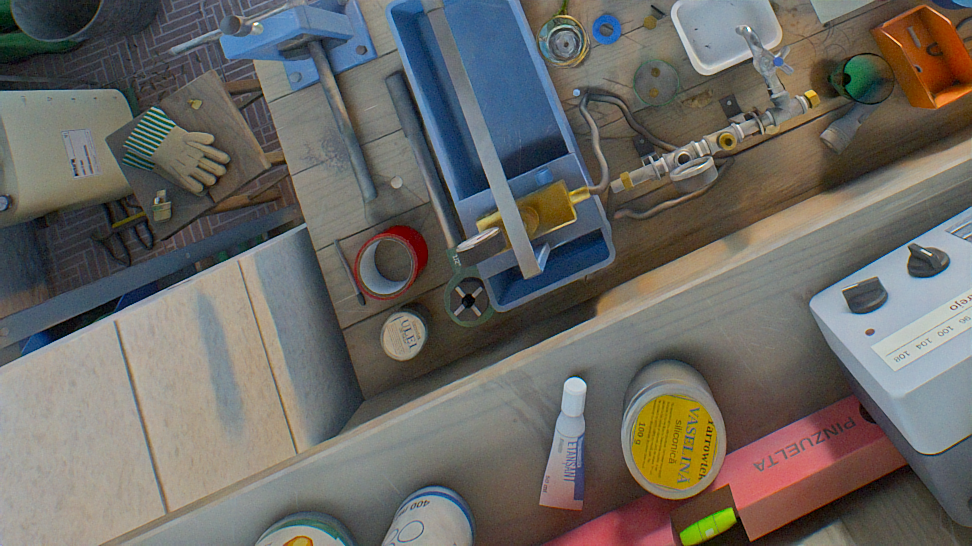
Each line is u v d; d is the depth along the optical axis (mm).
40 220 1483
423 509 391
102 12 1659
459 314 876
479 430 420
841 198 902
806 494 368
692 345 430
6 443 480
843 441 384
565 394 405
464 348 925
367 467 416
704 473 381
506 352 862
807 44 1006
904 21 1011
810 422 414
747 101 990
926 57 1001
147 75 1860
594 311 874
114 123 1720
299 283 918
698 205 962
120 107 1766
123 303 888
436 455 417
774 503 367
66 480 510
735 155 977
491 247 707
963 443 294
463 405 422
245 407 723
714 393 425
